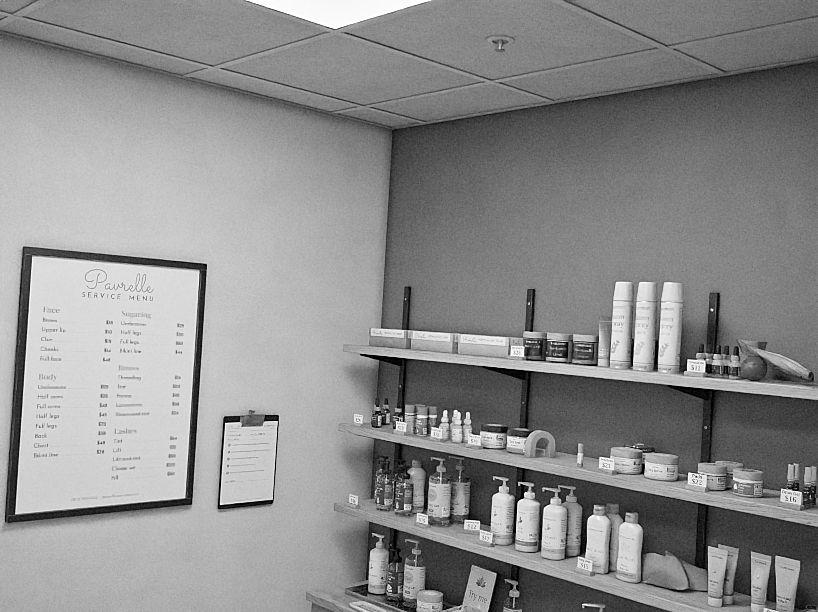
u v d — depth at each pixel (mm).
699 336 2697
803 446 2461
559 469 2713
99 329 2904
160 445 3056
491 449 2980
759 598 2364
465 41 2518
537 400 3113
